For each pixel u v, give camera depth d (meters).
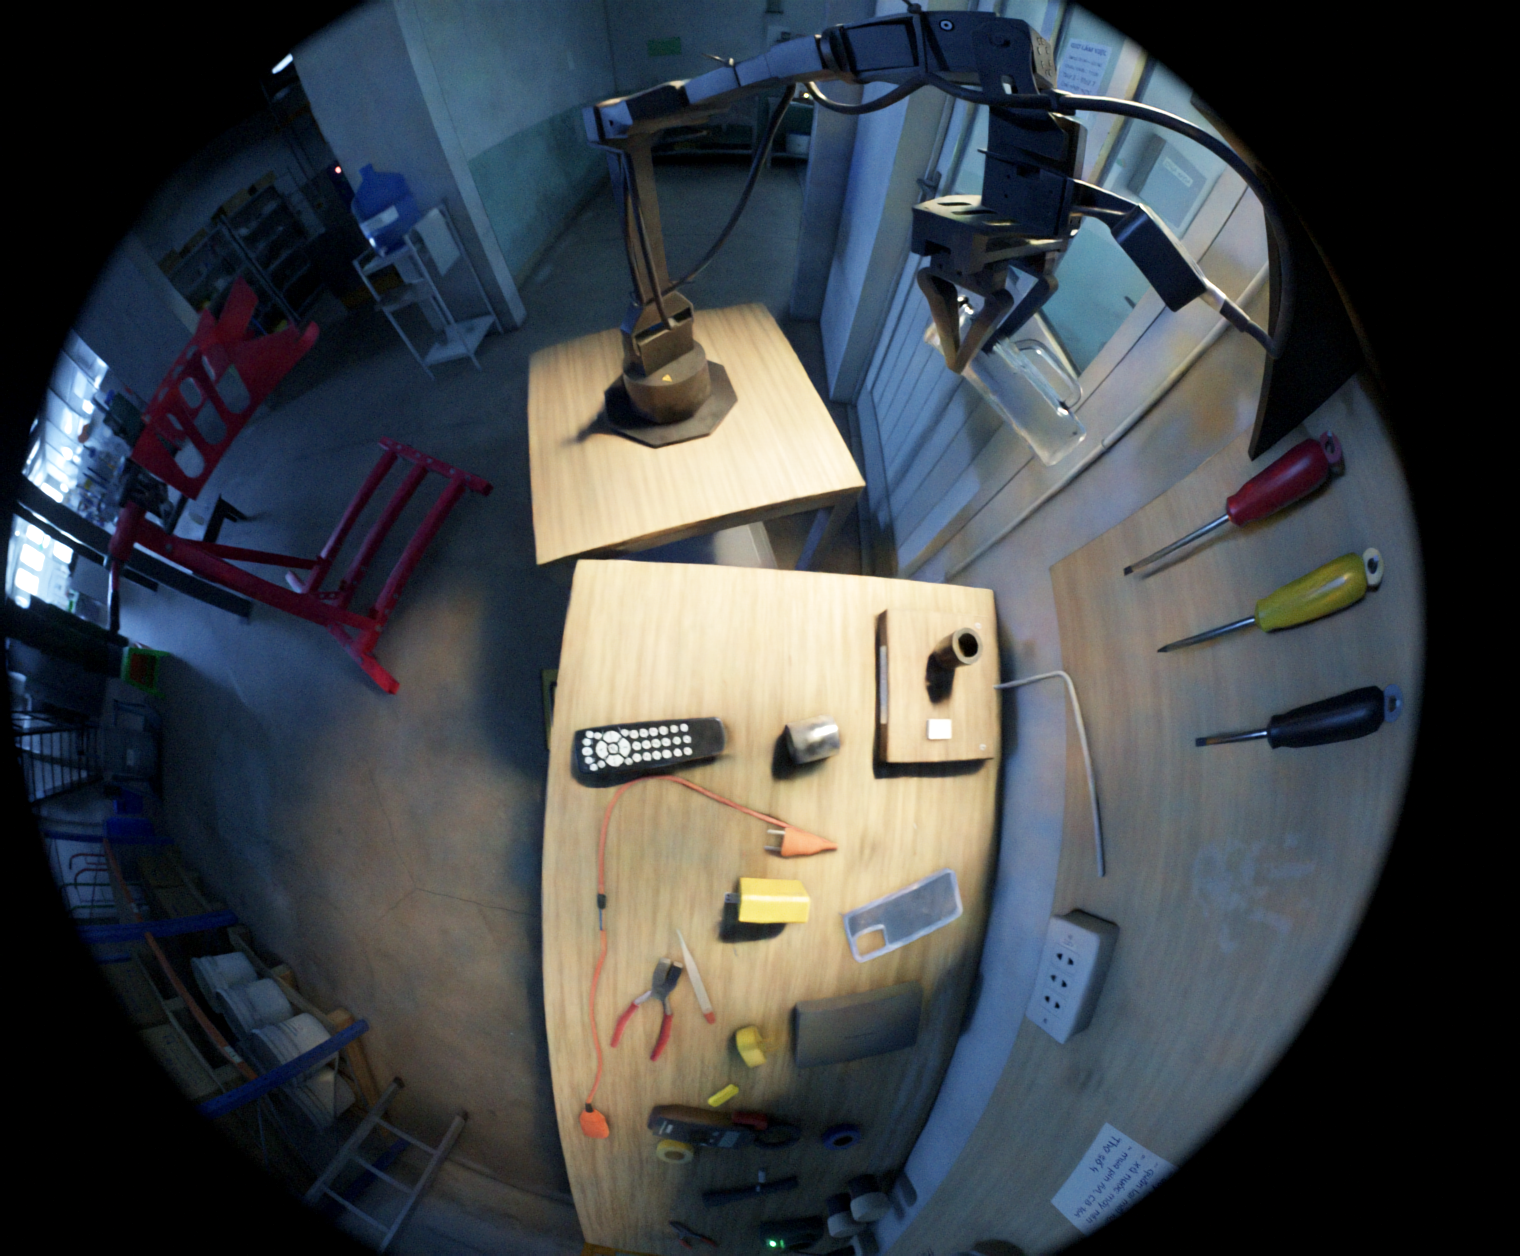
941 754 0.417
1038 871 0.327
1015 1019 0.256
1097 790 0.260
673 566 0.513
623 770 0.428
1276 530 0.090
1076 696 0.313
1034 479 0.403
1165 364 0.170
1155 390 0.191
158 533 0.398
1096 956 0.171
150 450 0.221
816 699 0.467
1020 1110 0.148
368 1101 0.585
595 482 0.555
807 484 0.549
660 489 0.549
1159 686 0.208
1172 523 0.193
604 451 0.570
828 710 0.464
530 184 1.546
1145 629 0.228
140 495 0.277
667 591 0.504
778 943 0.391
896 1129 0.277
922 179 0.580
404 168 0.690
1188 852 0.139
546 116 1.269
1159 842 0.172
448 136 0.653
